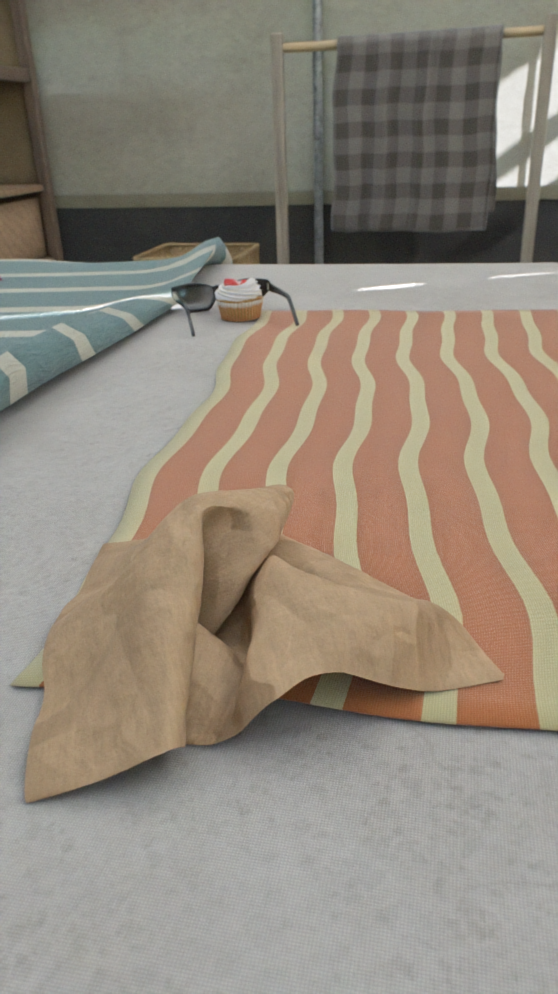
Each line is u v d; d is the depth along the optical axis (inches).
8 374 28.93
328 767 13.30
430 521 21.00
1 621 17.63
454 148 97.75
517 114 103.87
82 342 35.23
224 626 16.56
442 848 11.77
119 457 26.22
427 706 14.39
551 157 105.06
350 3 103.24
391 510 21.67
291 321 42.63
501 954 10.29
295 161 112.46
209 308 46.04
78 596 17.79
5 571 19.64
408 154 99.52
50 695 14.80
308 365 34.89
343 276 54.83
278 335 39.96
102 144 116.63
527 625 16.59
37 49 113.39
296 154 112.09
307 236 116.27
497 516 21.13
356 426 27.72
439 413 28.62
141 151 116.10
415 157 99.05
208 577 16.13
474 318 41.65
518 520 20.88
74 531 21.48
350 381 32.53
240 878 11.42
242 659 15.44
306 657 13.47
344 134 99.75
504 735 13.85
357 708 14.40
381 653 14.15
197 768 13.38
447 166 98.48
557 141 104.15
